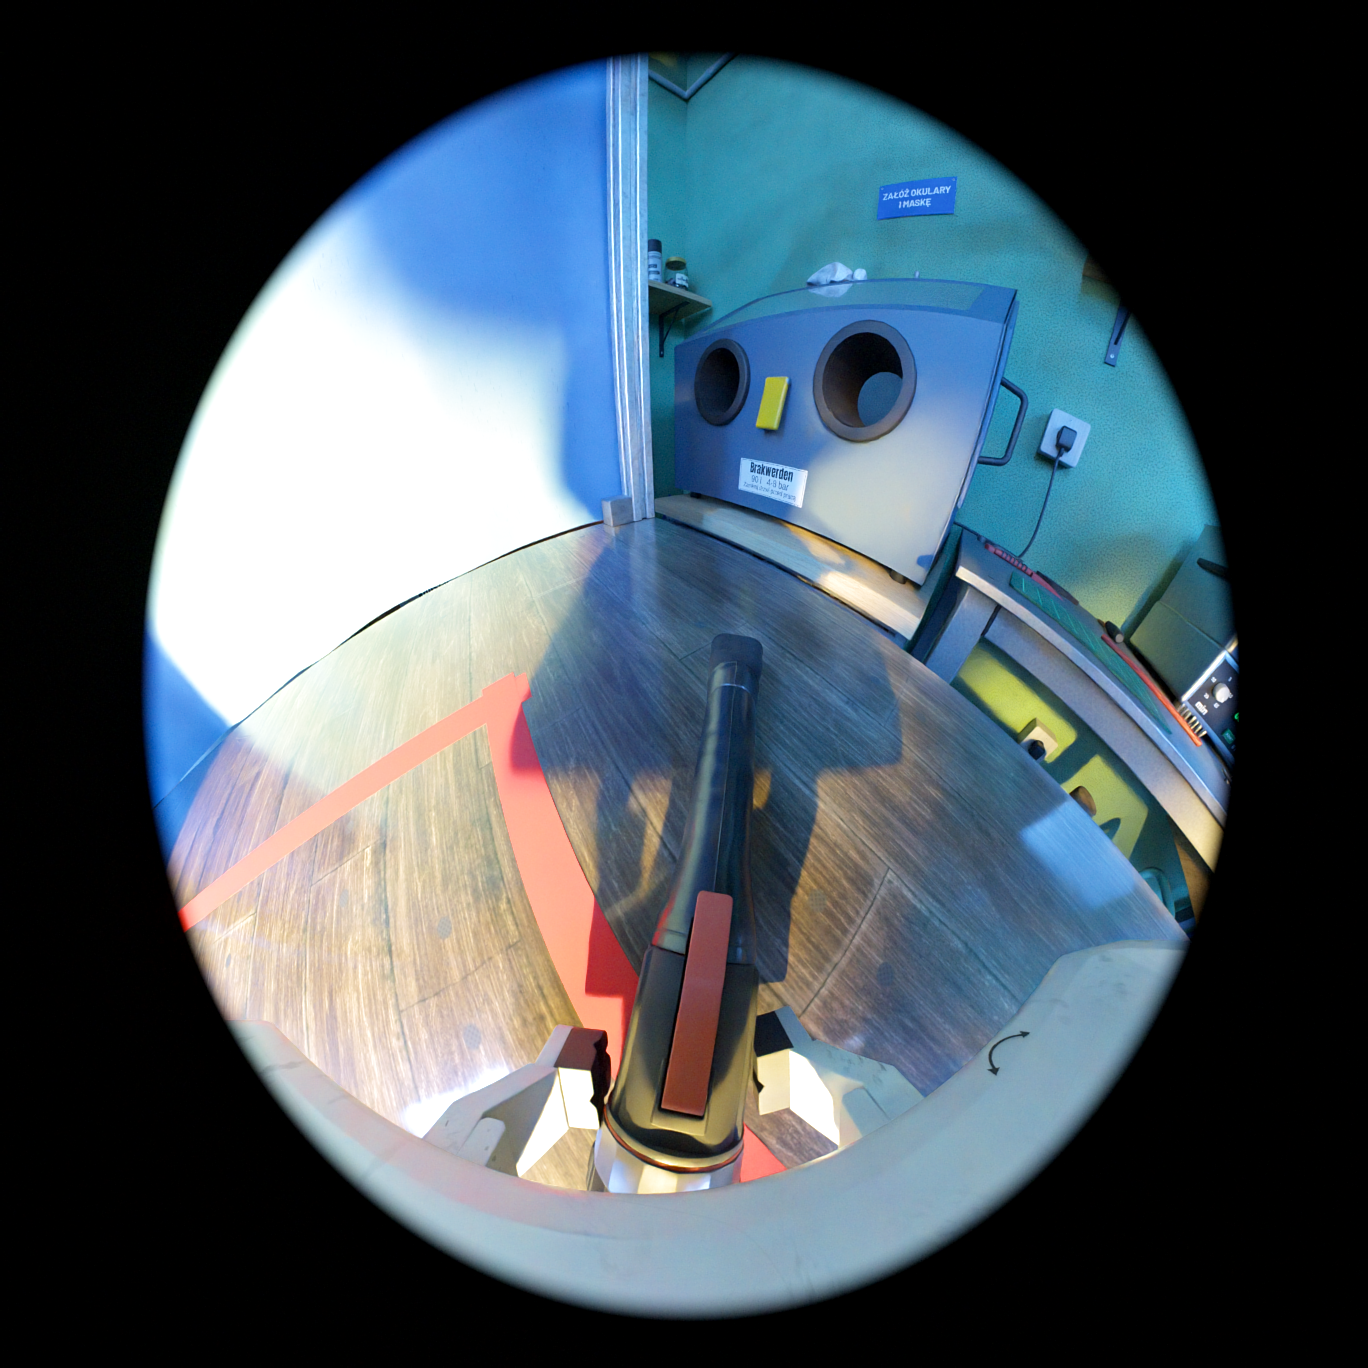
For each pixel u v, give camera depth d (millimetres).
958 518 460
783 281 440
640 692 151
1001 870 74
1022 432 249
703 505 550
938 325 123
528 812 102
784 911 81
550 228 113
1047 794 92
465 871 81
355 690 143
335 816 78
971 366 123
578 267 162
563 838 96
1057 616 145
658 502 594
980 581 174
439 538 245
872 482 283
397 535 210
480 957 62
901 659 178
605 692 150
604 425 315
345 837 73
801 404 301
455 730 127
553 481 320
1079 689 118
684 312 667
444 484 218
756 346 294
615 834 100
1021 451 270
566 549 311
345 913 52
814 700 149
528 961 65
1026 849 76
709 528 501
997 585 169
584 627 193
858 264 291
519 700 144
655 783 115
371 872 68
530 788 109
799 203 250
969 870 78
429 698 142
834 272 271
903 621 282
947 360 139
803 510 388
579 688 152
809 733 134
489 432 227
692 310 651
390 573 224
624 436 318
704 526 509
